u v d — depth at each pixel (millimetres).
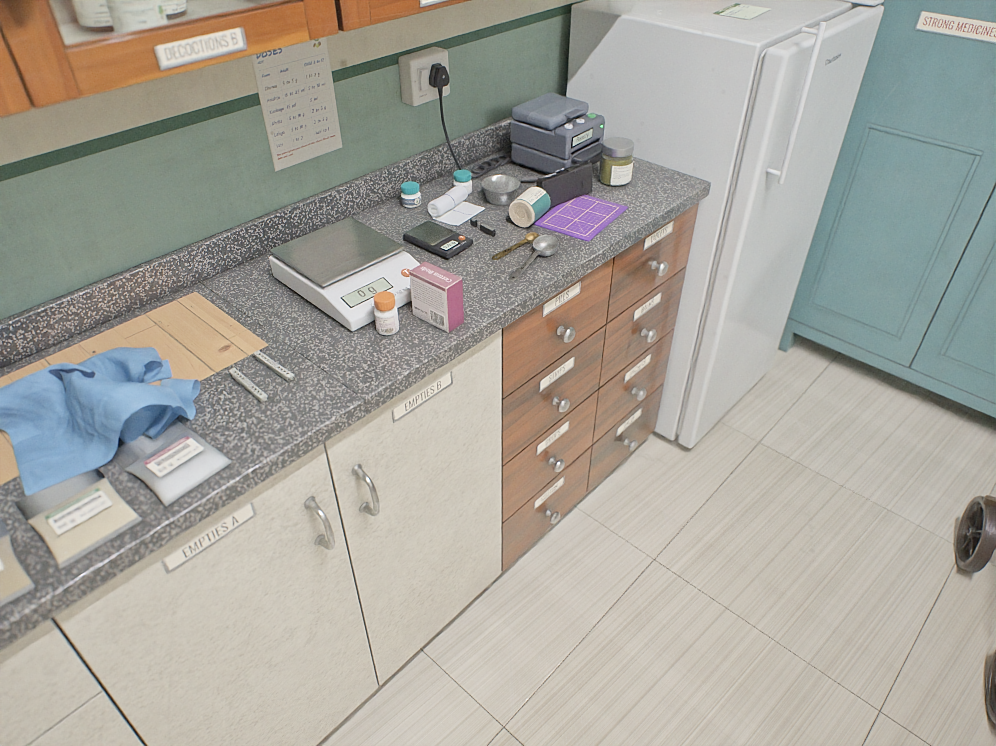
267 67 1261
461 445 1381
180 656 1052
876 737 1566
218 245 1322
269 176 1361
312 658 1318
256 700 1244
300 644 1270
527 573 1891
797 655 1714
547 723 1589
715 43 1535
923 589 1852
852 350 2425
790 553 1939
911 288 2192
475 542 1609
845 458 2211
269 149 1336
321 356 1156
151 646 999
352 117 1443
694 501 2079
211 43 886
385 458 1215
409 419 1218
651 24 1614
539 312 1381
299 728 1393
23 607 805
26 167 1054
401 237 1457
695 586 1861
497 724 1587
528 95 1811
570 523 2017
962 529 1941
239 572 1067
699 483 2132
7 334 1117
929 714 1605
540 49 1769
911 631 1761
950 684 1658
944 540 1971
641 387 1948
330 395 1083
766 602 1824
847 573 1890
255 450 994
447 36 1534
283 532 1102
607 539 1975
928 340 2232
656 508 2060
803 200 1932
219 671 1134
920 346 2259
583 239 1447
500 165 1721
